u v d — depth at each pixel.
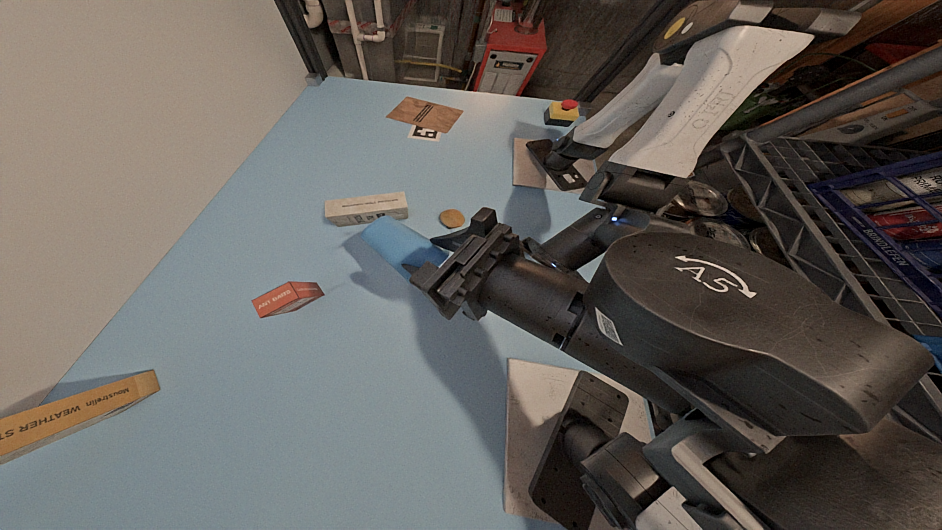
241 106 0.582
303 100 0.771
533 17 1.191
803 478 0.084
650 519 0.212
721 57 0.236
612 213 0.284
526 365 0.395
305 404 0.369
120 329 0.418
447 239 0.258
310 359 0.401
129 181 0.404
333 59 1.571
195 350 0.404
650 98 0.360
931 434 0.326
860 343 0.067
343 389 0.380
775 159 0.583
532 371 0.391
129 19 0.358
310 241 0.513
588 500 0.311
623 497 0.229
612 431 0.347
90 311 0.395
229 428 0.353
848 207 0.477
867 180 0.454
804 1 1.399
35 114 0.298
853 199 0.477
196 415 0.360
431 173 0.620
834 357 0.065
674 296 0.086
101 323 0.413
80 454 0.336
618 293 0.094
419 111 0.752
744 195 0.794
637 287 0.091
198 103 0.483
